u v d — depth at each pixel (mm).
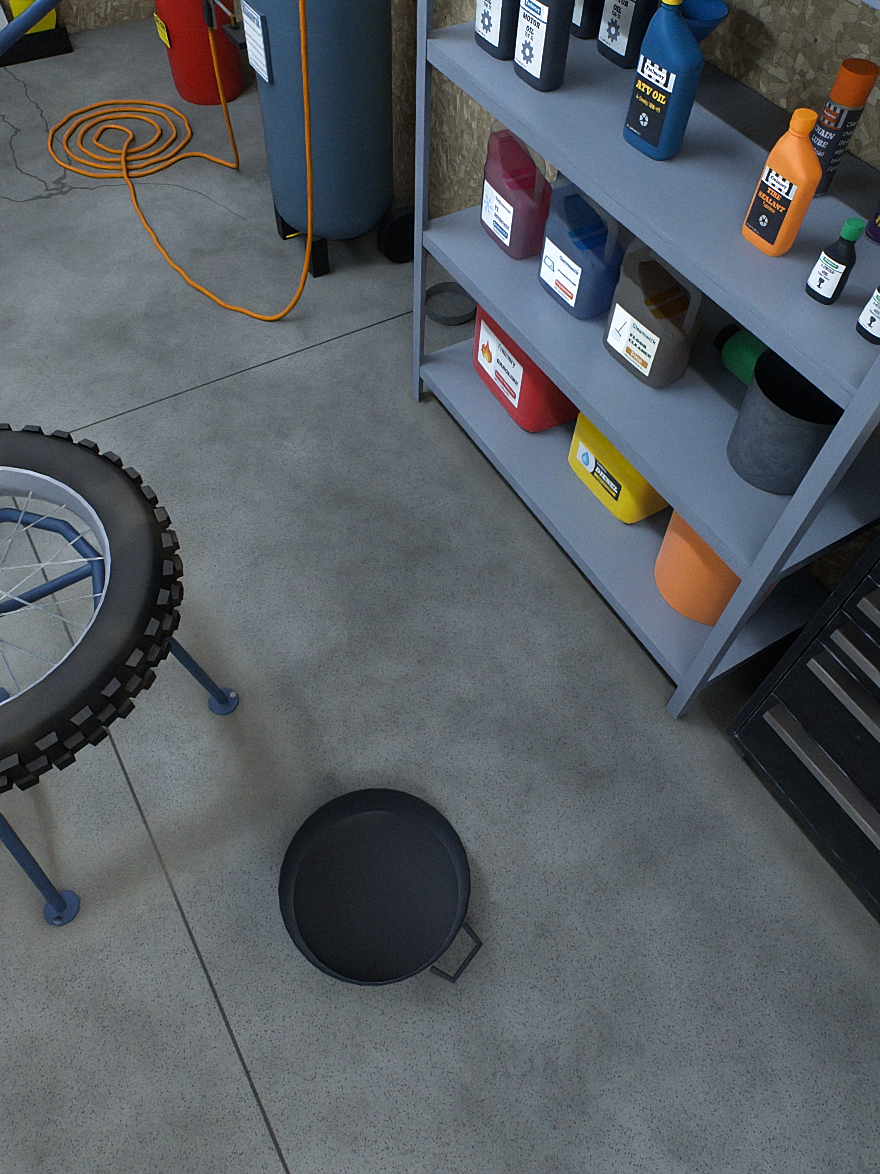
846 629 1301
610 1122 1469
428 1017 1552
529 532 2207
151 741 1840
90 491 1320
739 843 1757
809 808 1616
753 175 1413
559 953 1623
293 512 2218
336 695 1919
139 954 1596
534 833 1754
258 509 2219
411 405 2460
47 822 1732
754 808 1801
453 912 1650
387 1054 1516
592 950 1628
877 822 1435
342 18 2158
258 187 3074
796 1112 1487
